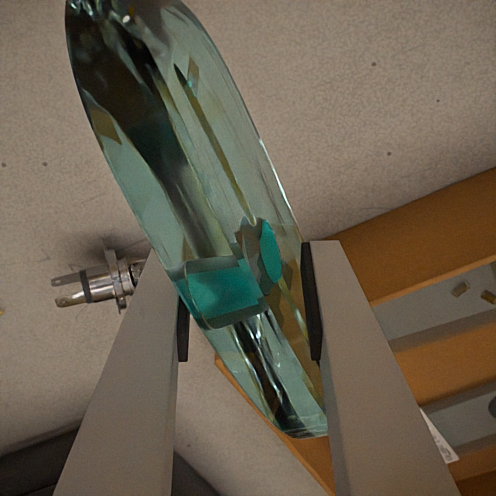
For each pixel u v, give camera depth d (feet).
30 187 1.496
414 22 1.268
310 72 1.329
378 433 0.440
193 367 1.823
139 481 0.413
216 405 1.912
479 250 1.315
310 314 0.540
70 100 1.373
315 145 1.423
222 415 1.936
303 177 1.469
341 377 0.478
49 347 1.788
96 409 0.457
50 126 1.408
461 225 1.380
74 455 0.428
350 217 1.528
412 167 1.450
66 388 1.881
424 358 1.768
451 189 1.462
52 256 1.609
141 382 0.475
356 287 0.554
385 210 1.516
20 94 1.367
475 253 1.315
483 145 1.416
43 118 1.397
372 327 0.517
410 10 1.255
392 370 0.483
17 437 2.011
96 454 0.428
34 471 1.916
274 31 1.282
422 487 0.409
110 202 1.516
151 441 0.436
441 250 1.363
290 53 1.307
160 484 0.411
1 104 1.380
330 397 0.486
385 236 1.467
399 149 1.425
